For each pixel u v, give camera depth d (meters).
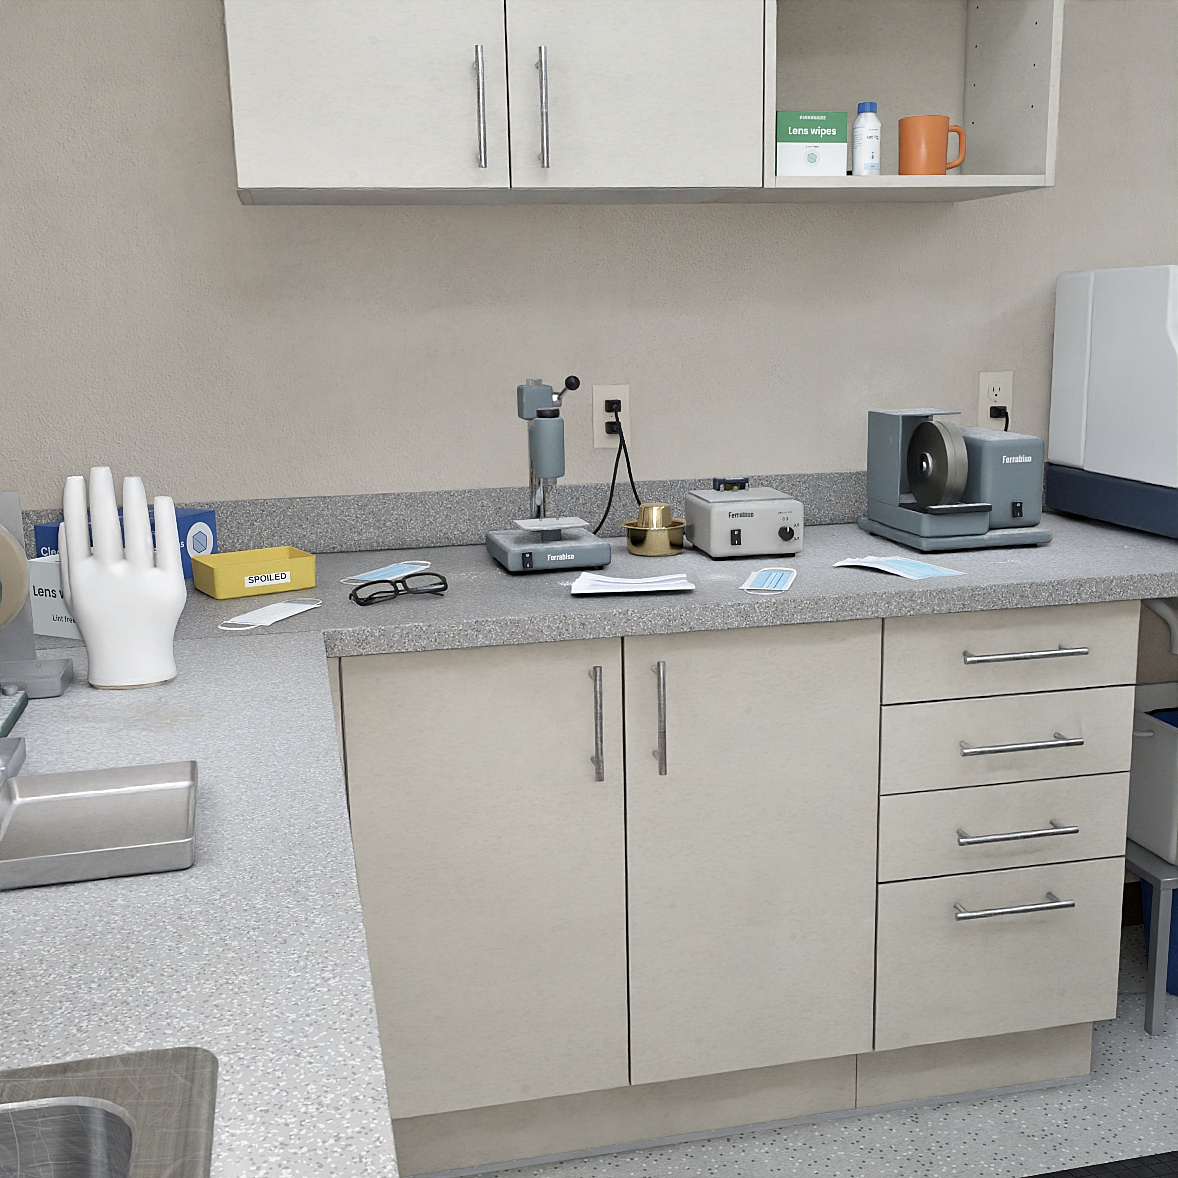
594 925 2.040
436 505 2.435
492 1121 2.139
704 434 2.535
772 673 2.023
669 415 2.513
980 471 2.303
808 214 2.496
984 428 2.471
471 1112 2.128
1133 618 2.136
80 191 2.228
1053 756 2.154
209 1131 0.704
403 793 1.936
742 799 2.052
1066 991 2.246
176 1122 0.713
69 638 1.808
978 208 2.564
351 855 1.063
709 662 1.998
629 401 2.487
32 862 1.009
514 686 1.941
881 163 2.474
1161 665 2.843
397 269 2.359
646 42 2.061
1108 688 2.152
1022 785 2.152
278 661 1.664
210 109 2.246
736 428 2.546
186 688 1.552
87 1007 0.838
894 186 2.187
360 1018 0.817
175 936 0.931
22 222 2.219
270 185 1.986
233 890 1.003
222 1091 0.744
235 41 1.939
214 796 1.200
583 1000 2.060
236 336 2.323
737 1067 2.140
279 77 1.961
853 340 2.561
